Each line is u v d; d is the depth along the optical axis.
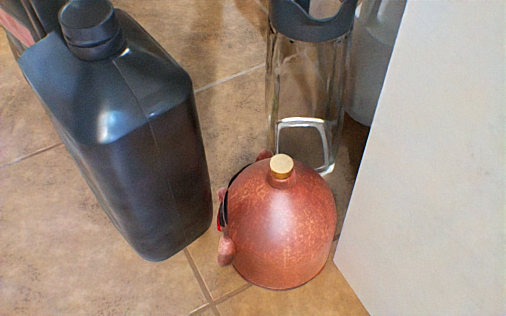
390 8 0.578
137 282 0.573
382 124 0.356
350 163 0.675
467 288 0.343
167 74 0.399
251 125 0.719
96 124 0.376
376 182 0.402
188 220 0.546
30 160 0.684
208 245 0.601
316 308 0.552
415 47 0.287
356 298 0.559
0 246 0.603
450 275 0.357
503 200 0.273
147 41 0.416
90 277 0.578
